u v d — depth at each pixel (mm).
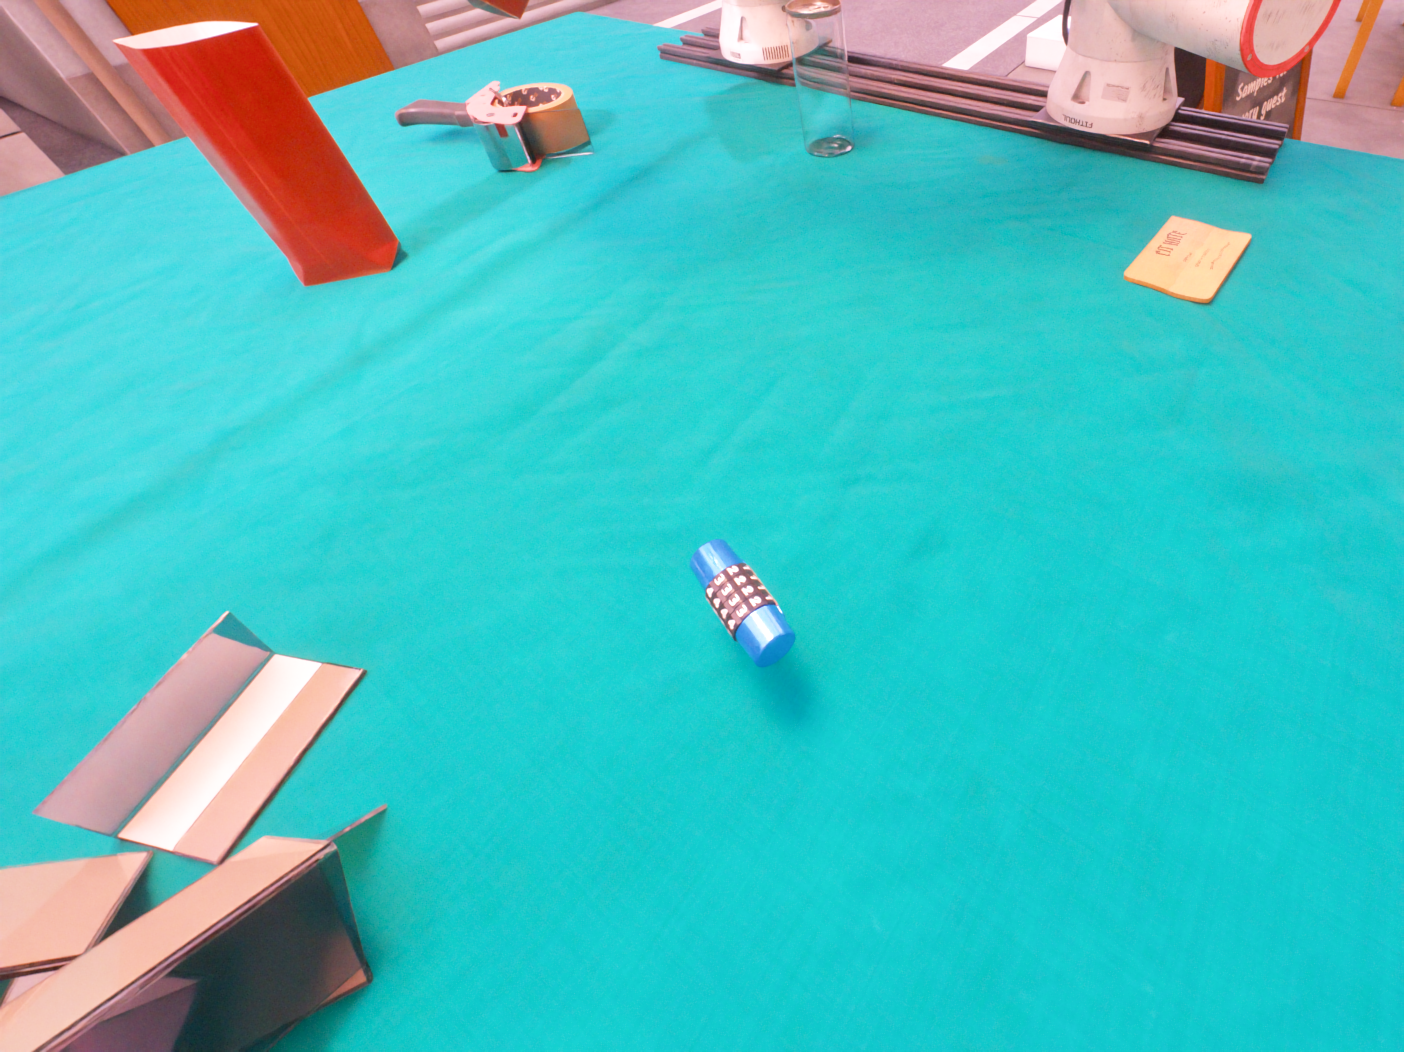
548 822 303
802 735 325
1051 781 306
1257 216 656
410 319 589
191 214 752
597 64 1077
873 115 879
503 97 798
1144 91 723
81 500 453
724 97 948
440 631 373
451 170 809
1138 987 255
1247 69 585
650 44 1142
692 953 267
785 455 456
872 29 3513
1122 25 686
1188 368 503
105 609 391
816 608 373
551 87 849
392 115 950
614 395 507
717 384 511
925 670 346
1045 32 2941
